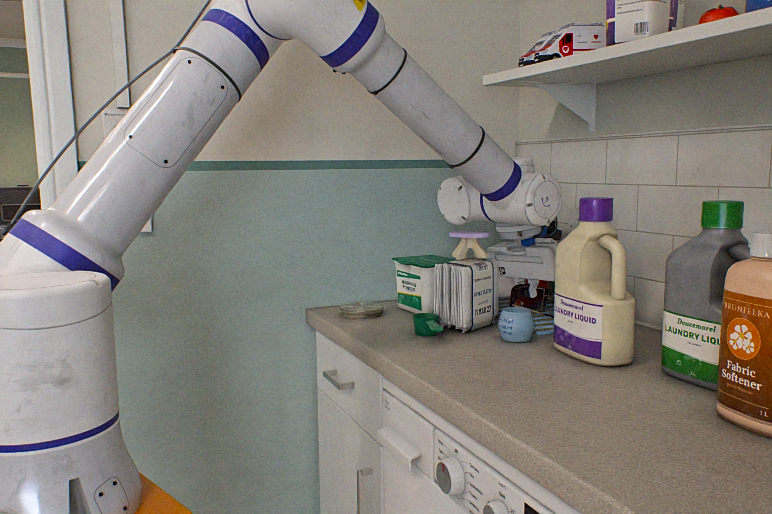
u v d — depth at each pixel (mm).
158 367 1557
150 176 989
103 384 793
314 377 1714
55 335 740
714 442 858
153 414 1565
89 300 767
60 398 749
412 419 1181
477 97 1805
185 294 1561
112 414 813
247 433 1661
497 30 1804
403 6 1690
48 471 751
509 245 1547
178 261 1546
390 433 1246
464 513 1045
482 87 1807
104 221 958
